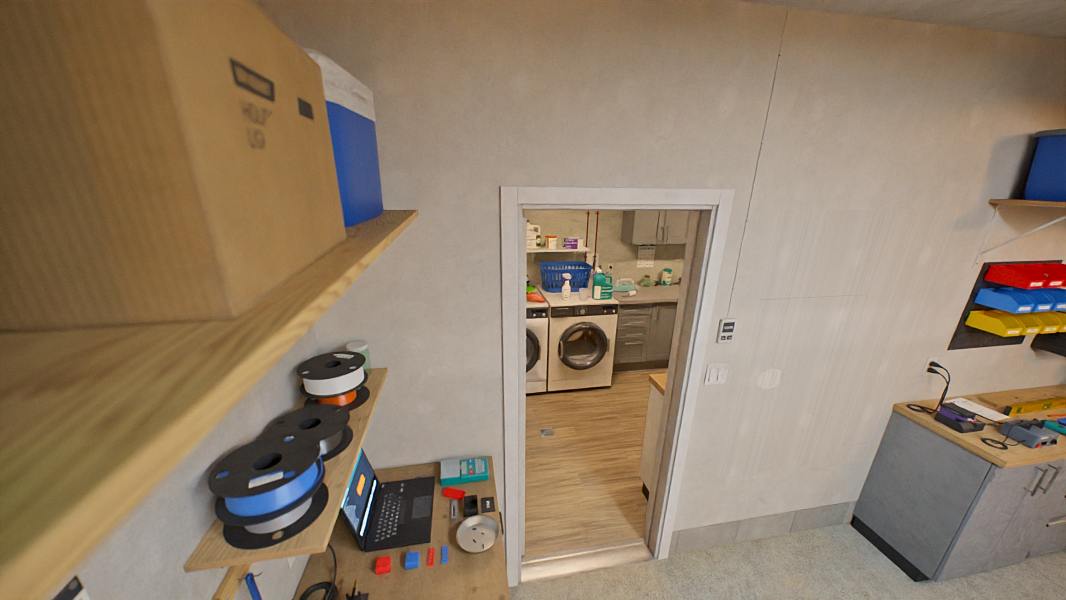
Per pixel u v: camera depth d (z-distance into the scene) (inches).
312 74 22.31
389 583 48.16
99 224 10.55
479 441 69.88
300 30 45.35
